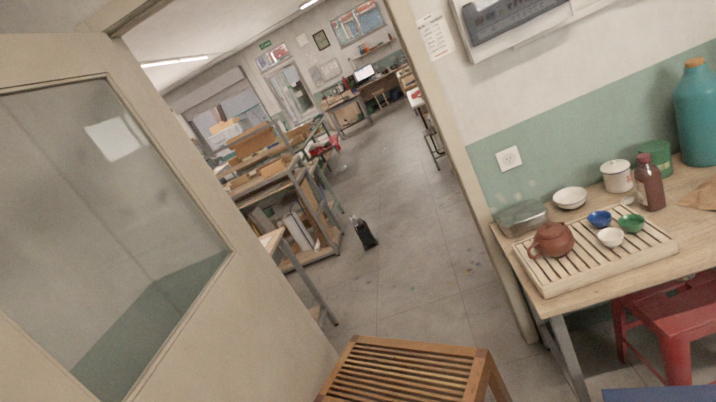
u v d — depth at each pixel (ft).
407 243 10.430
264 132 11.975
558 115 4.443
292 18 29.733
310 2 25.972
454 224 10.143
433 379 4.555
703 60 3.686
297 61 31.767
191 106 33.172
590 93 4.314
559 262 3.831
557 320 3.564
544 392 5.185
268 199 13.239
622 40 4.064
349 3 29.654
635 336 5.260
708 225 3.386
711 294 3.784
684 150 4.142
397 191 14.061
